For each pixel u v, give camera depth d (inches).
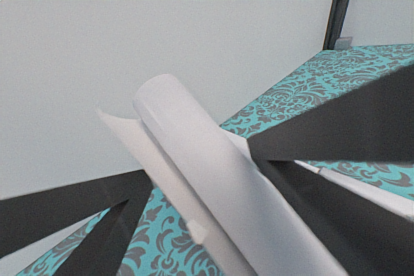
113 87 7.85
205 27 9.83
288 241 2.40
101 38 6.97
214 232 3.15
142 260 7.22
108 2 6.75
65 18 6.17
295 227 2.53
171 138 2.96
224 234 3.29
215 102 12.44
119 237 2.09
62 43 6.32
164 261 7.00
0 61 5.61
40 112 6.57
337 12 18.72
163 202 9.21
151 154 3.49
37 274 7.82
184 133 2.89
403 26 16.85
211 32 10.21
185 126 2.91
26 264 8.13
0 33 5.43
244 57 12.78
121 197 2.29
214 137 2.91
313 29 18.03
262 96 15.70
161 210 8.86
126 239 2.19
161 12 8.08
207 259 6.72
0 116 6.00
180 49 9.32
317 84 15.20
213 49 10.72
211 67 11.11
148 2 7.61
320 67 17.69
